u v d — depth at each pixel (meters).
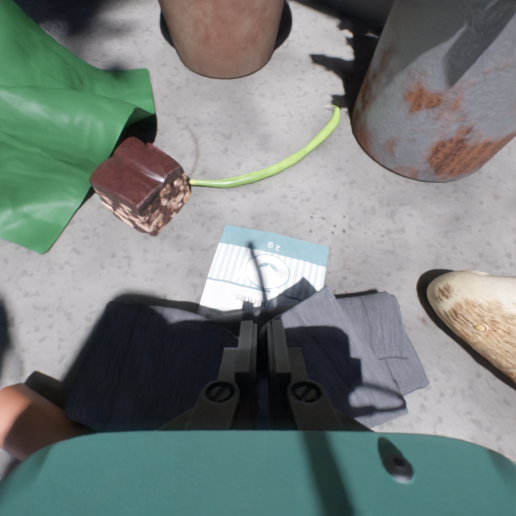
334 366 0.146
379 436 0.056
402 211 0.227
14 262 0.205
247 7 0.224
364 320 0.169
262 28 0.247
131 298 0.196
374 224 0.222
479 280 0.165
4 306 0.192
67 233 0.214
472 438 0.167
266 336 0.133
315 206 0.227
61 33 0.308
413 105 0.192
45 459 0.053
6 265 0.204
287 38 0.311
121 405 0.146
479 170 0.244
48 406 0.152
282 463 0.051
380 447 0.053
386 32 0.196
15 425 0.141
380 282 0.203
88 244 0.211
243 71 0.278
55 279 0.200
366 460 0.051
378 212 0.226
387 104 0.207
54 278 0.201
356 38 0.313
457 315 0.167
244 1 0.219
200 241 0.214
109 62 0.291
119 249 0.210
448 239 0.218
